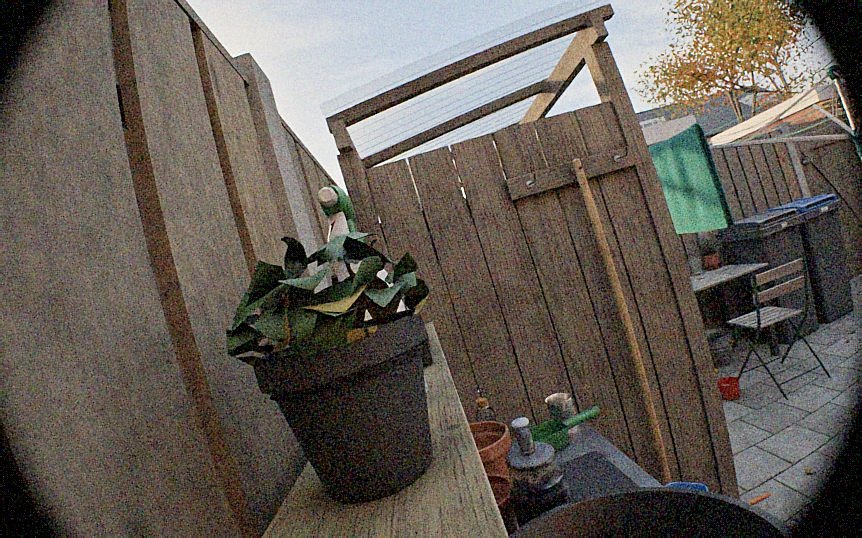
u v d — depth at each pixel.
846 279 2.902
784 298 2.885
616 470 0.780
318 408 0.222
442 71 1.294
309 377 0.214
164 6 0.369
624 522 0.499
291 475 0.364
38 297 0.160
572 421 0.982
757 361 2.859
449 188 1.289
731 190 3.478
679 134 1.821
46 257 0.170
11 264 0.148
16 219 0.156
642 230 1.292
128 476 0.180
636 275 1.285
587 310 1.278
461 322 1.271
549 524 0.510
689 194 1.878
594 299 1.280
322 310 0.206
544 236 1.287
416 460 0.243
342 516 0.223
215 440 0.279
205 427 0.280
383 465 0.230
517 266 1.281
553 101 1.790
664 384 1.271
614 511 0.507
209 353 0.296
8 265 0.146
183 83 0.378
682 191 1.912
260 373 0.231
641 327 1.278
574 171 1.271
